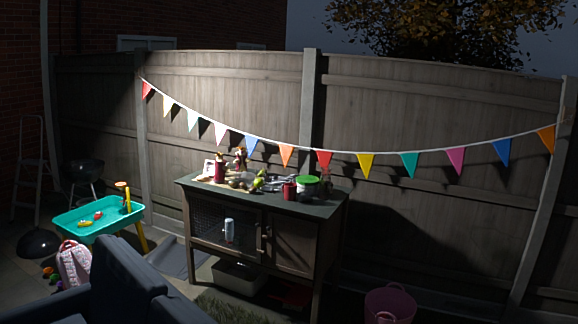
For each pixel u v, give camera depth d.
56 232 3.212
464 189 2.204
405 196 2.414
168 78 3.053
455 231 2.315
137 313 1.344
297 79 2.520
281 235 2.169
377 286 2.648
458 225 2.297
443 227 2.346
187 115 3.057
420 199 2.373
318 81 2.457
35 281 2.409
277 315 2.405
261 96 2.702
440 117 2.188
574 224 1.933
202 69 2.846
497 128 2.045
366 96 2.363
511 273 2.196
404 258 2.524
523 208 2.074
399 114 2.299
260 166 2.859
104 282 1.554
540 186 1.997
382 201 2.494
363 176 2.487
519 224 2.107
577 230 1.929
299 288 2.722
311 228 2.066
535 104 1.887
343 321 2.365
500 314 2.266
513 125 1.996
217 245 2.424
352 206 2.602
